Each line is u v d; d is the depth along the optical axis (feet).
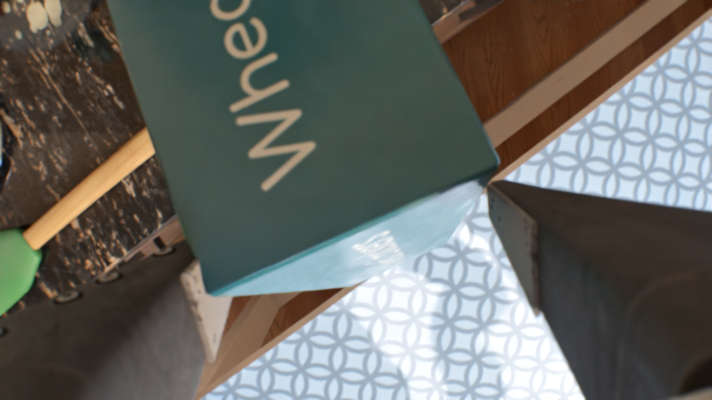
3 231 1.165
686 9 4.001
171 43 0.336
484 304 1.788
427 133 0.309
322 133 0.316
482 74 4.082
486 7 1.460
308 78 0.322
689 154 1.722
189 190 0.320
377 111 0.314
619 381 0.188
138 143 1.132
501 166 4.171
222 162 0.320
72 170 1.178
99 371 0.195
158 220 1.192
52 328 0.221
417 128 0.310
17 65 1.147
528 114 3.394
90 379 0.188
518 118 3.397
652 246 0.205
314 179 0.312
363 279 0.875
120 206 1.189
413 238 0.492
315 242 0.307
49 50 1.143
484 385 1.826
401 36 0.319
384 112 0.314
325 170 0.312
